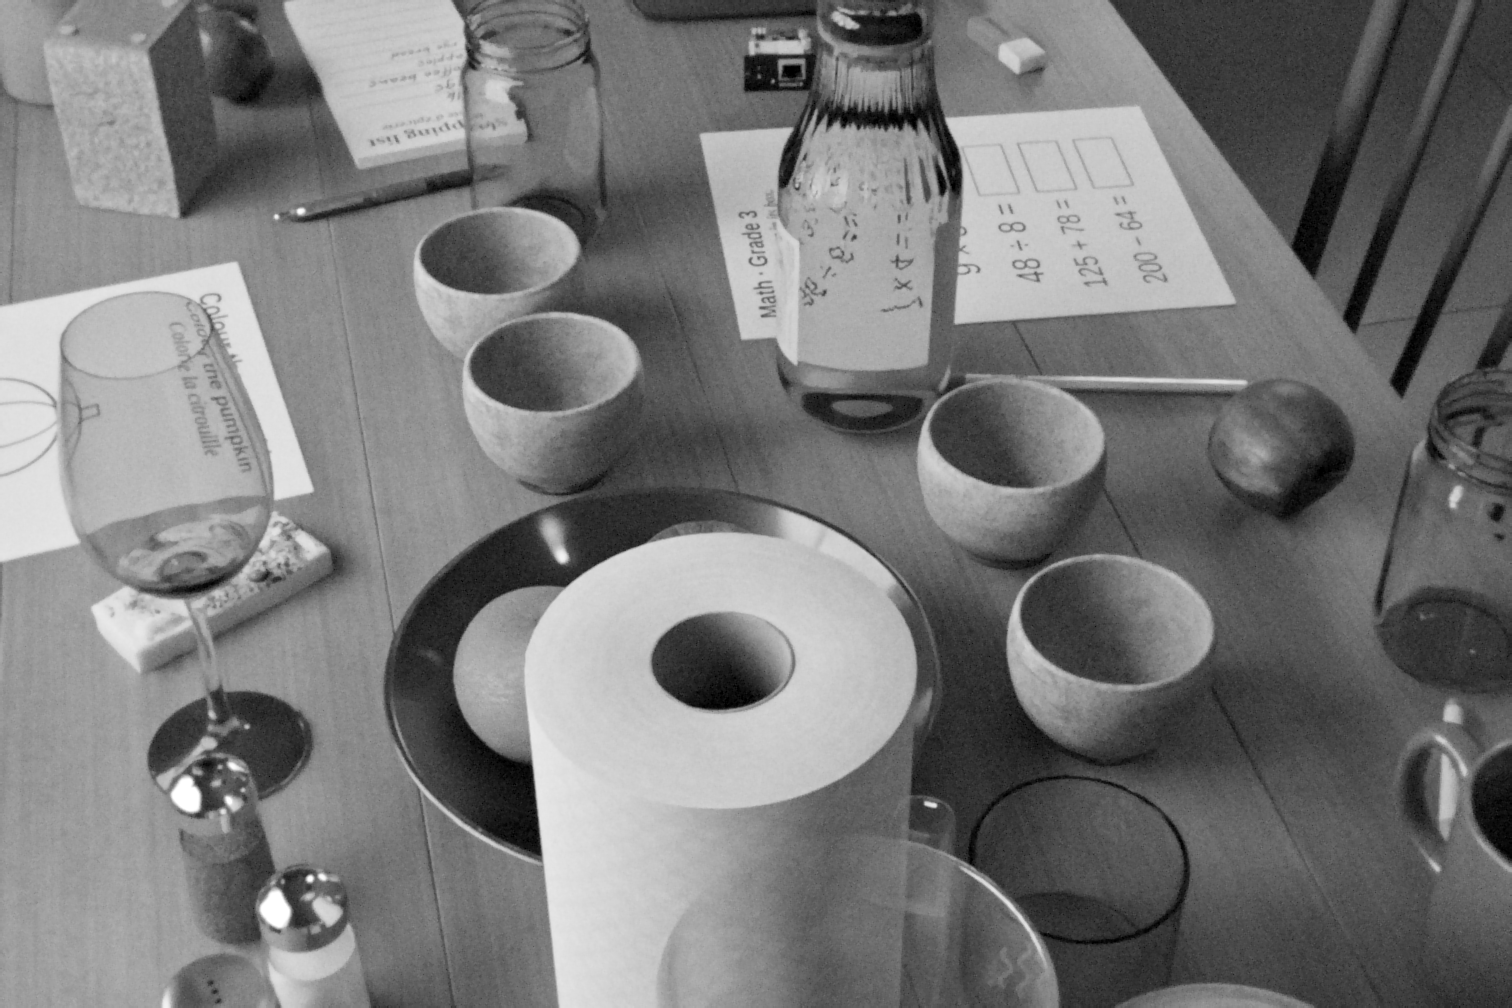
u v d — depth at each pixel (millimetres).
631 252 1293
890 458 1151
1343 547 1100
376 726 1006
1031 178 1352
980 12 1512
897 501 1125
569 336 1144
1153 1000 833
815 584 737
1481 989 865
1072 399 1084
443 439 1162
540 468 1094
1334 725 1008
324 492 1129
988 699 1020
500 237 1220
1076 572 1000
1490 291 2565
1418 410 2397
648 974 721
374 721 1008
